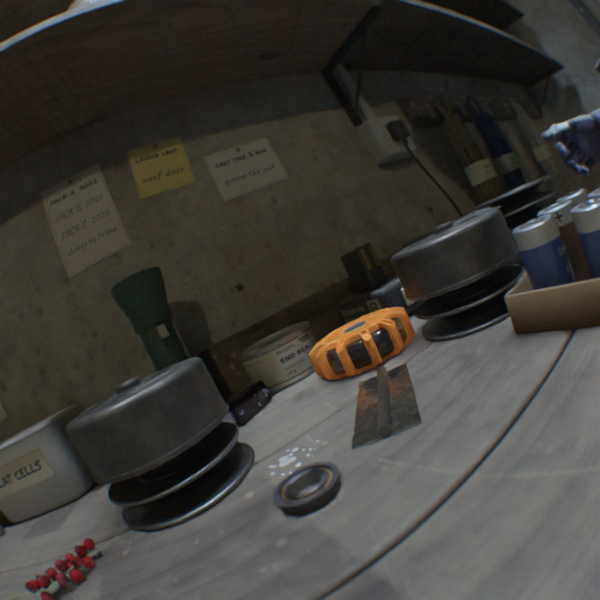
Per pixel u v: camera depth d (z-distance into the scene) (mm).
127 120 471
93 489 279
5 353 359
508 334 214
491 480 102
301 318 521
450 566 75
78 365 406
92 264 430
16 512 219
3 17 232
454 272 248
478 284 269
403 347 294
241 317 509
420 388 213
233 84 555
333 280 576
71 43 255
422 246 258
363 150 645
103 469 163
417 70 763
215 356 465
